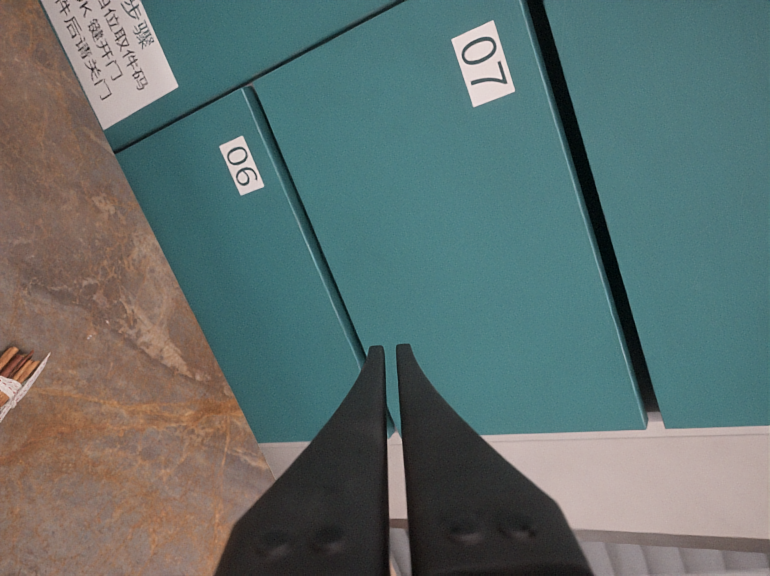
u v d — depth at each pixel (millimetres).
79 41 753
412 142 586
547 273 575
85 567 540
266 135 675
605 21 468
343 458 87
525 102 520
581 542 1332
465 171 572
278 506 75
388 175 613
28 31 577
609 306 560
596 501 1210
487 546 64
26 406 522
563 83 915
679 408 567
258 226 726
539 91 511
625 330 794
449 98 551
